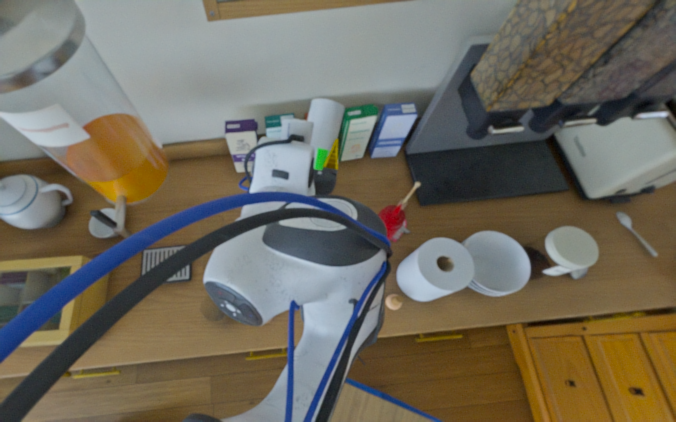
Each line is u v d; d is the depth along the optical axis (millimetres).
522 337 1378
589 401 1090
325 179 369
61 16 305
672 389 848
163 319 643
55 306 52
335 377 160
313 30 521
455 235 687
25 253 709
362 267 212
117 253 59
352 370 1427
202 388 1422
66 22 303
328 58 574
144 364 1469
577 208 700
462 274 538
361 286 227
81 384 1447
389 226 522
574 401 1148
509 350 1434
